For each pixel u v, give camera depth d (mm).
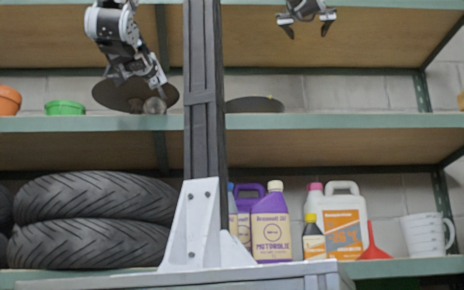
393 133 1517
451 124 1399
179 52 1793
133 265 1192
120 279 647
